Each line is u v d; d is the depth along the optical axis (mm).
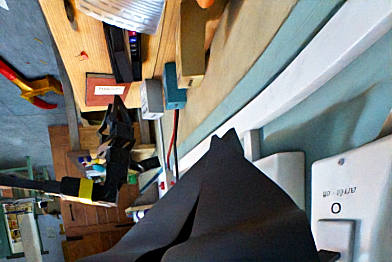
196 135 874
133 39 610
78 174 3150
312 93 376
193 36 609
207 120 758
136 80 745
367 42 318
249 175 52
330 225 286
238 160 60
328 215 294
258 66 487
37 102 2263
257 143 509
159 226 57
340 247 277
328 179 287
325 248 298
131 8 383
